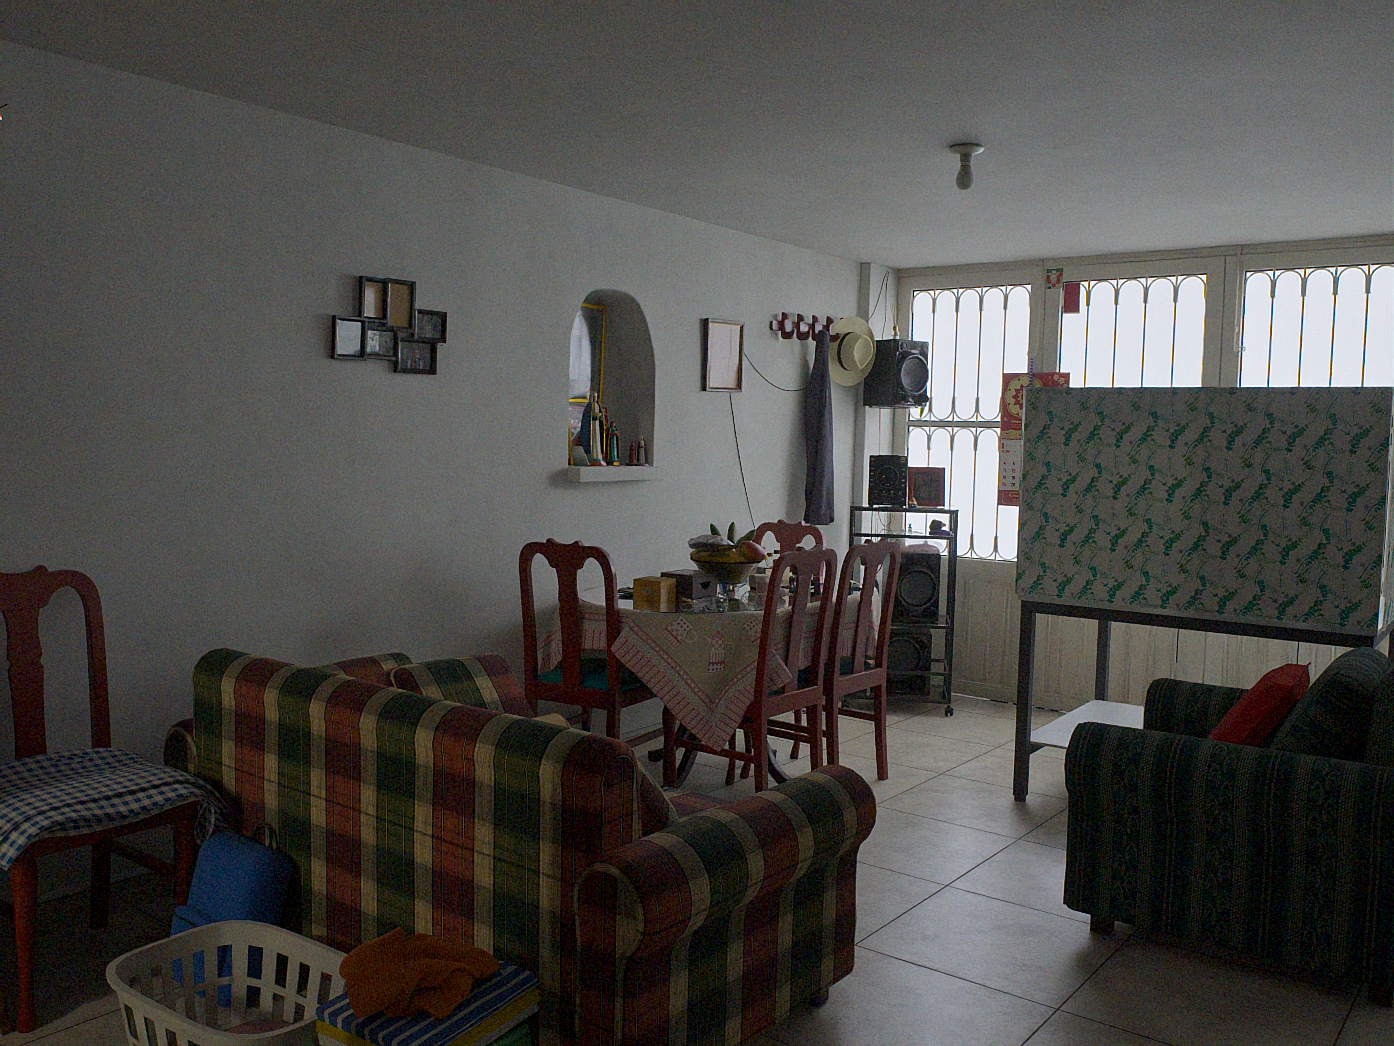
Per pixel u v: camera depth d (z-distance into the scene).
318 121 3.691
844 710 4.940
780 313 5.793
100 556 3.233
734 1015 2.517
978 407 6.337
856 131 3.657
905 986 3.001
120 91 3.199
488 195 4.262
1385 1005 2.940
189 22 2.802
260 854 2.815
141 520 3.318
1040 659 6.169
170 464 3.376
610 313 5.082
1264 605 4.020
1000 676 6.322
